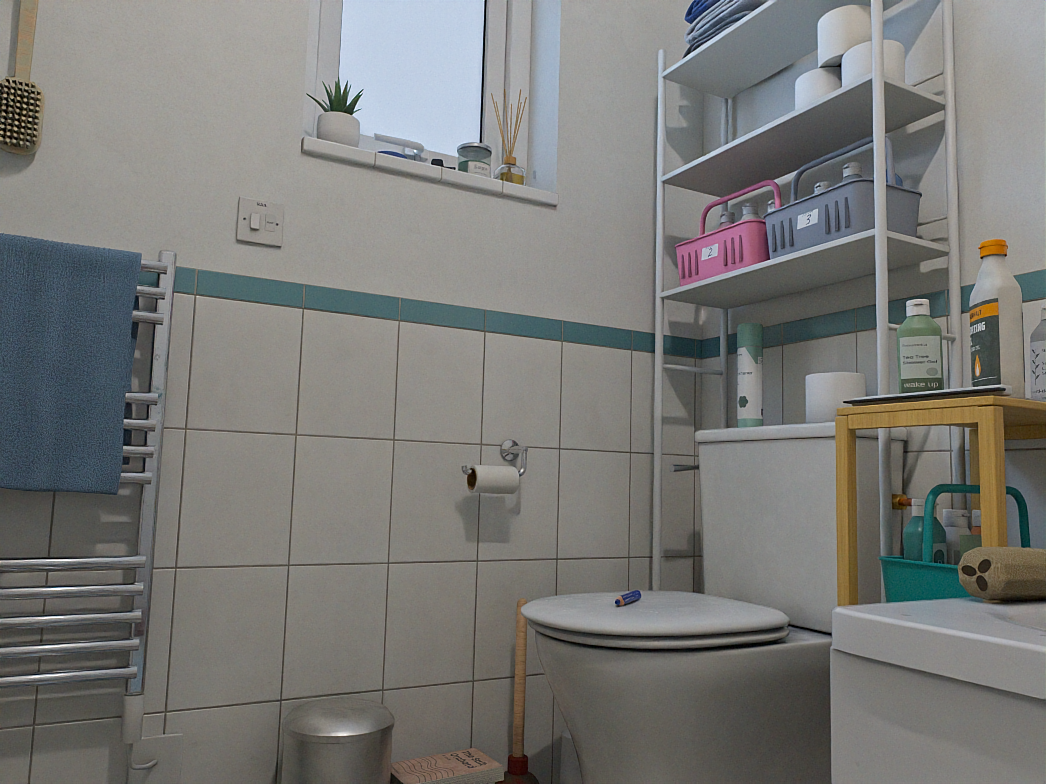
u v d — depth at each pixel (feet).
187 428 4.880
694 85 6.526
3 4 4.611
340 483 5.301
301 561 5.142
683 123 7.008
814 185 5.960
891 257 4.982
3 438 4.136
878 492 4.878
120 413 4.434
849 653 2.716
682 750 4.333
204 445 4.919
